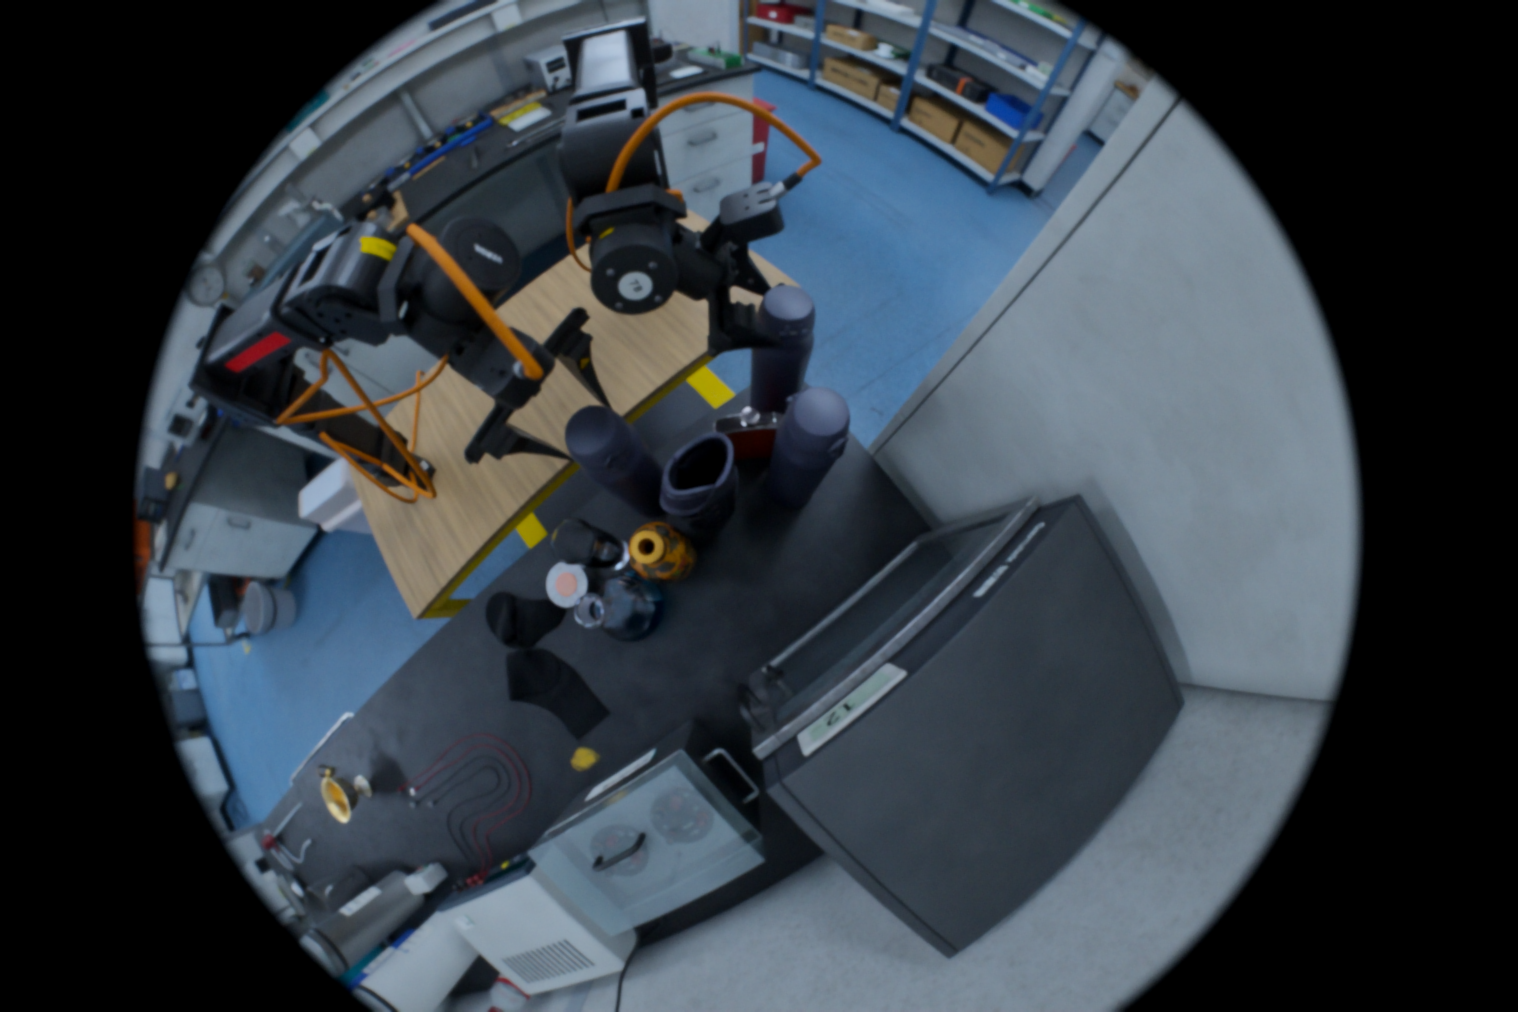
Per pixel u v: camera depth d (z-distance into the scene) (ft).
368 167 2.281
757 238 0.865
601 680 1.786
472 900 1.222
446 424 1.911
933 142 5.752
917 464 1.844
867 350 5.006
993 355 1.035
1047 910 0.652
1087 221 0.515
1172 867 0.448
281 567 3.892
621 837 1.310
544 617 1.787
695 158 3.654
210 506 2.220
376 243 0.502
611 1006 1.058
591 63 0.582
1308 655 0.366
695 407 3.950
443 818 1.603
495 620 1.805
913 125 5.768
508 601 1.785
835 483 1.961
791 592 1.869
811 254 5.311
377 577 4.403
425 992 0.722
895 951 0.859
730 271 0.986
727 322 1.015
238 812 3.171
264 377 0.656
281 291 0.430
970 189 5.844
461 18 1.214
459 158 2.377
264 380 0.658
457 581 1.842
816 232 5.409
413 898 1.323
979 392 1.193
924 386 1.432
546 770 1.695
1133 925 0.400
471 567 1.864
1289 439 0.334
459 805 1.627
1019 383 1.015
